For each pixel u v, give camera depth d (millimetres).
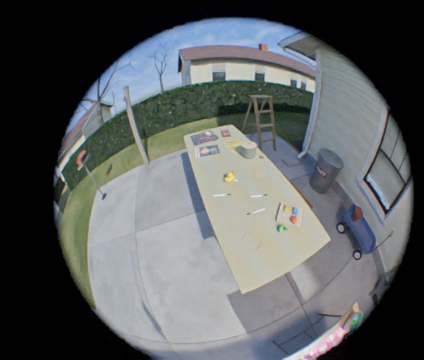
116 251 1418
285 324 924
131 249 1491
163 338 694
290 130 3637
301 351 270
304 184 2230
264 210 1029
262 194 1122
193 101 3423
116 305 801
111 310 670
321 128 1920
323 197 2049
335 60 560
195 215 1881
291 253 814
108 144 2862
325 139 1946
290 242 864
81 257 1042
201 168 1328
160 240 1628
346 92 926
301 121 4335
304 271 1352
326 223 1742
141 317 843
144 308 964
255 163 1366
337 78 874
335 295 1020
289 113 4862
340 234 1599
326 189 1991
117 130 2769
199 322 985
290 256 802
